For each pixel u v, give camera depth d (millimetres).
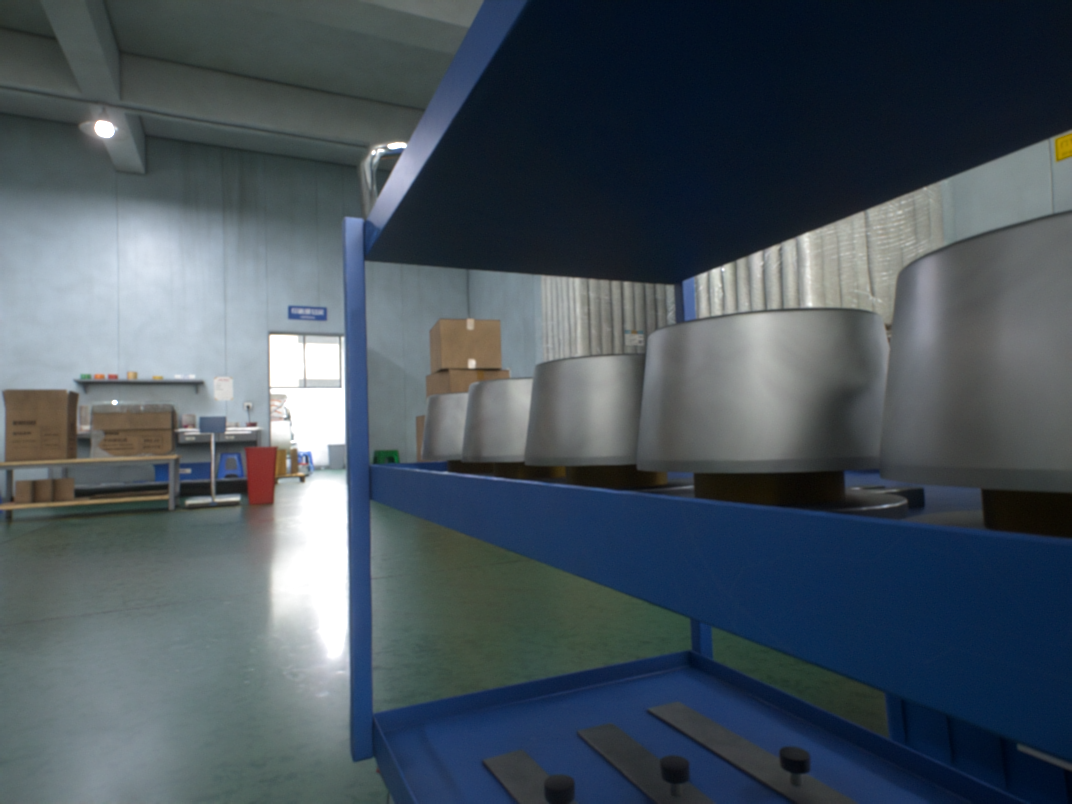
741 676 951
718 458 319
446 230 771
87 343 8058
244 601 2304
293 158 9161
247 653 1714
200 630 1956
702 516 240
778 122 536
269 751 1157
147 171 8436
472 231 777
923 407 221
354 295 855
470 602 2152
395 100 7752
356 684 827
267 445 8786
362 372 853
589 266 953
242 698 1407
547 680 955
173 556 3385
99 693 1483
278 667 1593
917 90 497
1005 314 198
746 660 1521
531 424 509
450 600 2190
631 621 1866
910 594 167
